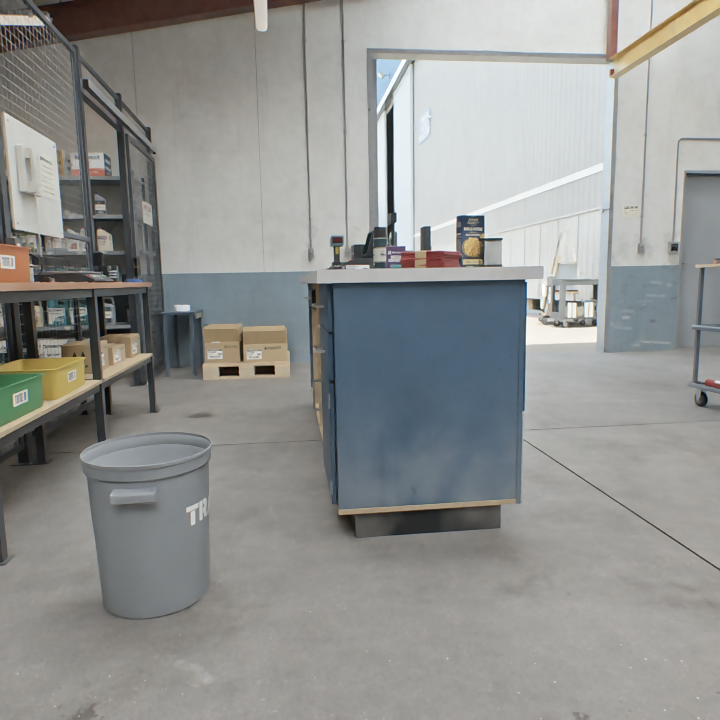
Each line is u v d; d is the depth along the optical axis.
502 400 1.984
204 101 6.002
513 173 15.264
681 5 6.428
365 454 1.954
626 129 6.545
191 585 1.608
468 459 1.998
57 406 2.356
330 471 2.043
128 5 5.699
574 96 11.958
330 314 1.919
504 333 1.952
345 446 1.942
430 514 2.042
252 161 6.135
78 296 2.677
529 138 14.181
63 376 2.489
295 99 6.101
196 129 6.030
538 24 6.280
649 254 6.775
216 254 6.221
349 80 6.137
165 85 5.939
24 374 2.277
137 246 5.054
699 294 3.870
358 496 1.971
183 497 1.553
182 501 1.552
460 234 2.277
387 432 1.952
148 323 3.993
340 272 1.840
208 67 5.963
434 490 1.999
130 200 4.941
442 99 21.745
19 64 5.762
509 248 15.721
